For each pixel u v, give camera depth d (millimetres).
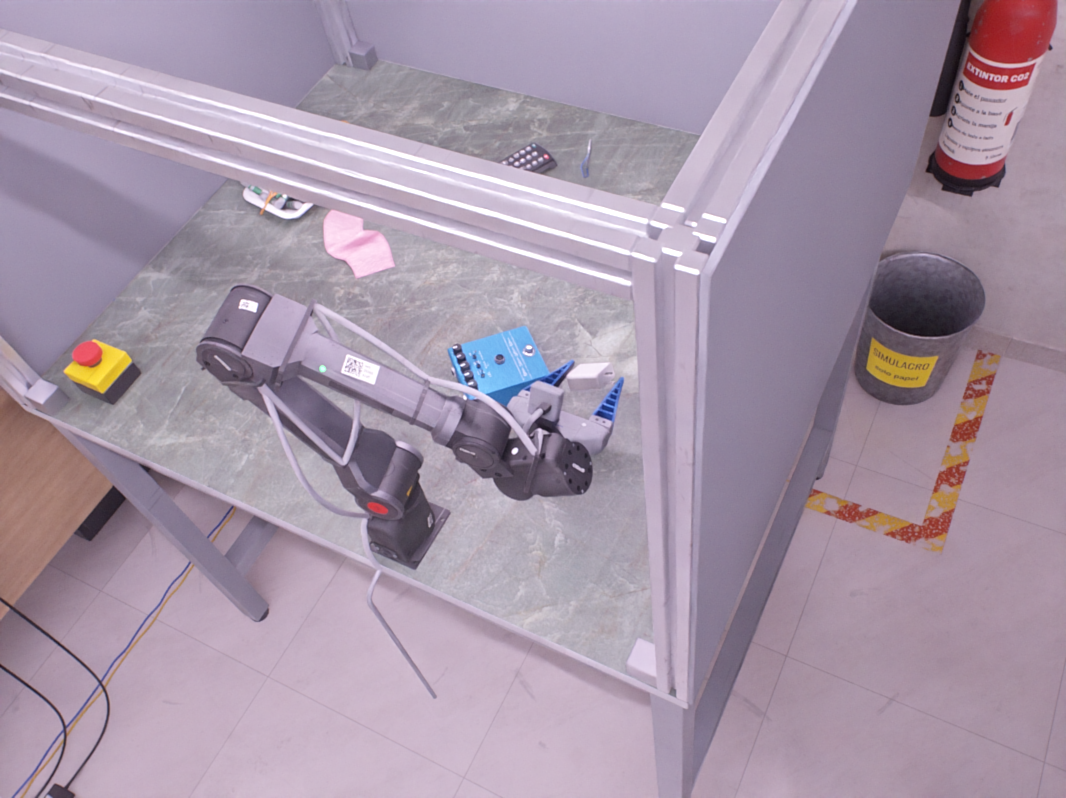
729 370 616
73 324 1504
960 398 2326
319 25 1797
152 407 1422
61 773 2031
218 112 617
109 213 1499
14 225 1359
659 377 580
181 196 1622
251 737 2031
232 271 1571
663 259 503
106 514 2362
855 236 1040
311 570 2246
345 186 572
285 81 1761
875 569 2097
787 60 588
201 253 1604
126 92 628
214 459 1355
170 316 1527
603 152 1641
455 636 2112
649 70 1581
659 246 498
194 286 1560
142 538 2347
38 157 1359
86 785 2010
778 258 646
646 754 1923
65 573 2313
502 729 1983
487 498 1270
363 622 2155
